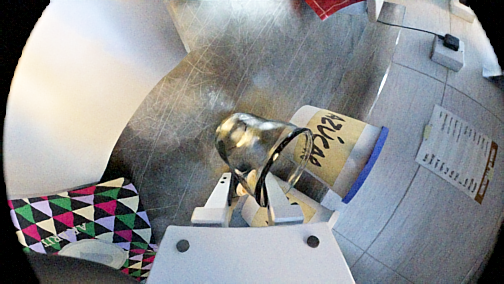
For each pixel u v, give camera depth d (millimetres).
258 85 165
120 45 62
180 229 69
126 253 125
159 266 51
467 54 174
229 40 115
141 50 70
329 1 137
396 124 291
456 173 197
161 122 109
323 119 228
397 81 296
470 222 155
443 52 199
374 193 297
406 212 251
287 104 226
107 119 77
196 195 175
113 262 116
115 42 59
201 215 82
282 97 209
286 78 195
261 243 66
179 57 84
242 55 132
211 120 143
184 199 164
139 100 88
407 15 274
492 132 140
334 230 330
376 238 275
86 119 66
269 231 71
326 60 252
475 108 174
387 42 297
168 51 76
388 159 292
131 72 76
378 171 300
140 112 94
